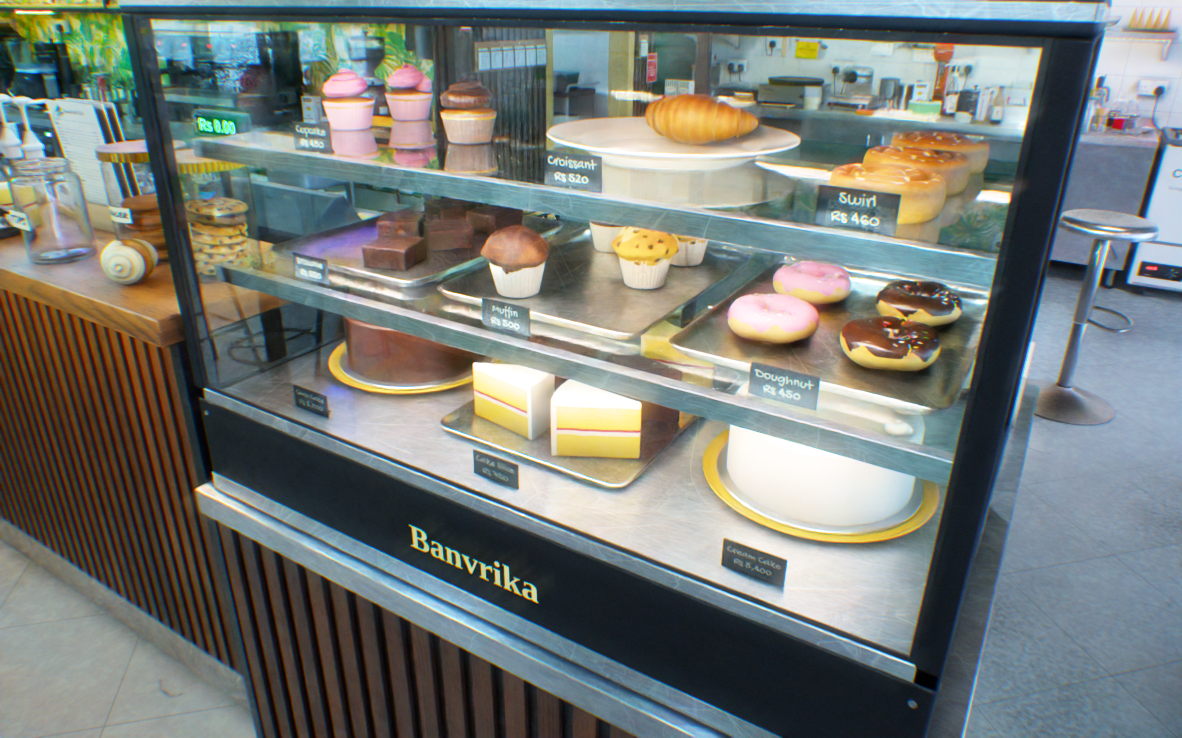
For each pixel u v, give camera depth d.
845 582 0.708
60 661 1.962
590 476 0.855
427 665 0.968
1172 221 4.453
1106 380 3.584
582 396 0.874
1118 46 4.874
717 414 0.673
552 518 0.771
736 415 0.663
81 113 1.285
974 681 0.796
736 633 0.684
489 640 0.848
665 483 0.852
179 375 1.048
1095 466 2.895
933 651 0.589
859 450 0.616
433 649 0.959
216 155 0.914
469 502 0.812
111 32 5.262
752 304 0.775
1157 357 3.838
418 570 0.897
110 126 1.288
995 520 1.051
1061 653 2.041
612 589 0.745
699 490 0.840
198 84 4.602
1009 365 0.493
